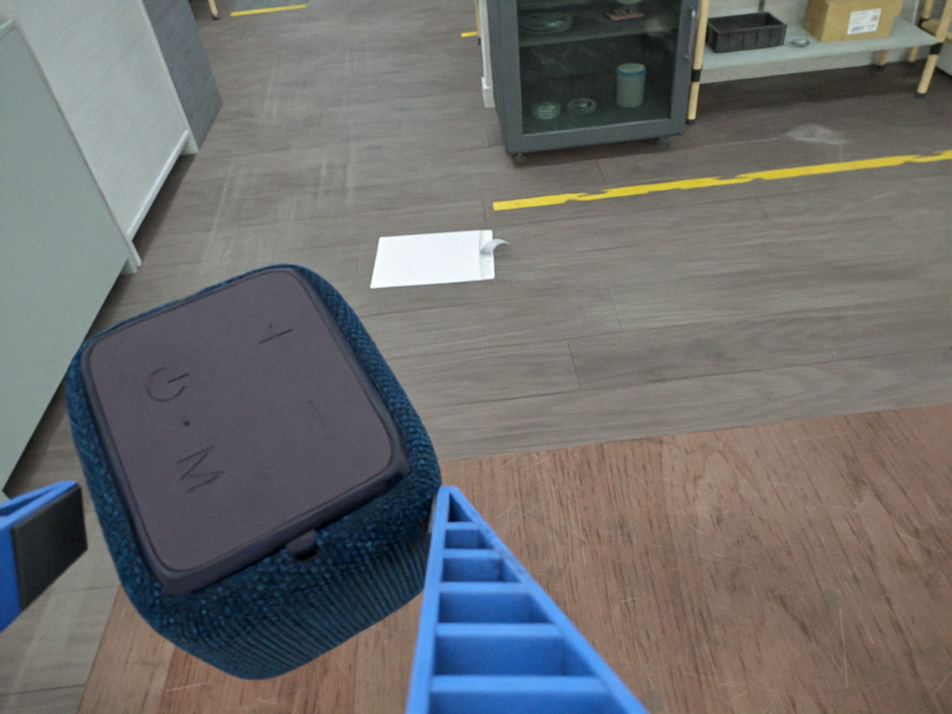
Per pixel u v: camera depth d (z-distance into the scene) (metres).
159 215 2.359
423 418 1.548
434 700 0.093
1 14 1.643
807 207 2.056
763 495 0.451
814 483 0.454
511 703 0.093
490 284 1.903
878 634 0.378
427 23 3.705
